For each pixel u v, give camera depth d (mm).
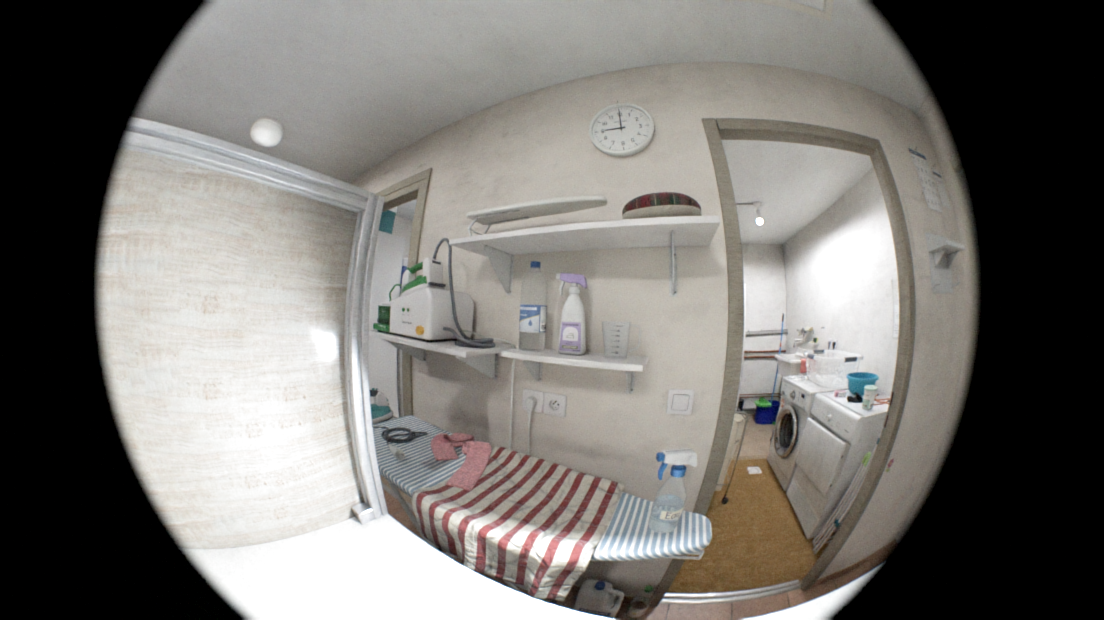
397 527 395
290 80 674
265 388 288
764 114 619
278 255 328
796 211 1814
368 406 454
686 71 763
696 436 669
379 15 530
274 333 320
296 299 364
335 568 203
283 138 1106
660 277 786
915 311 249
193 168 138
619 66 880
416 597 211
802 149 1002
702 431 664
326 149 1389
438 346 803
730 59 652
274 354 316
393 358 2314
